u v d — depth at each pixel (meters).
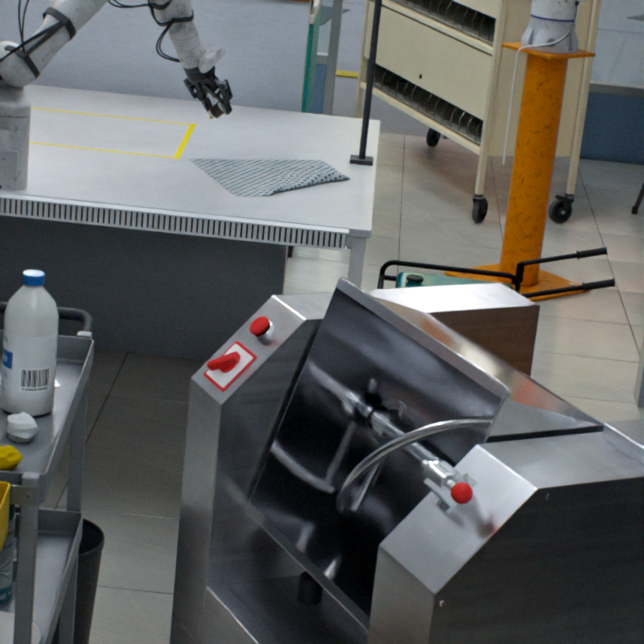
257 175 4.694
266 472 3.401
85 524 3.896
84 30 5.484
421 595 2.729
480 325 3.524
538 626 2.803
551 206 7.737
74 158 4.685
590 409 5.691
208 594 3.434
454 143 9.033
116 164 4.668
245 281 5.695
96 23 5.476
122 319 5.753
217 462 3.367
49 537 3.430
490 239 7.435
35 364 3.041
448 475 2.763
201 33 5.469
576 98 7.635
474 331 3.523
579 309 6.657
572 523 2.766
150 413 5.316
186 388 5.533
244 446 3.381
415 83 8.120
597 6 7.501
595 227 7.770
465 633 2.744
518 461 2.807
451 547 2.740
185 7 4.652
